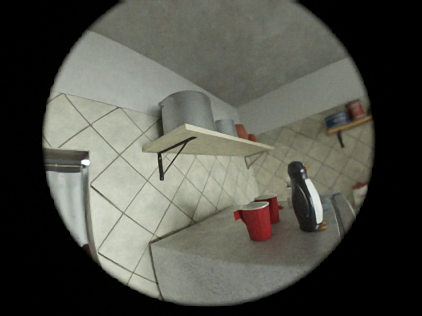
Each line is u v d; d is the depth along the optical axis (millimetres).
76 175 459
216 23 739
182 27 727
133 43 750
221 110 1461
